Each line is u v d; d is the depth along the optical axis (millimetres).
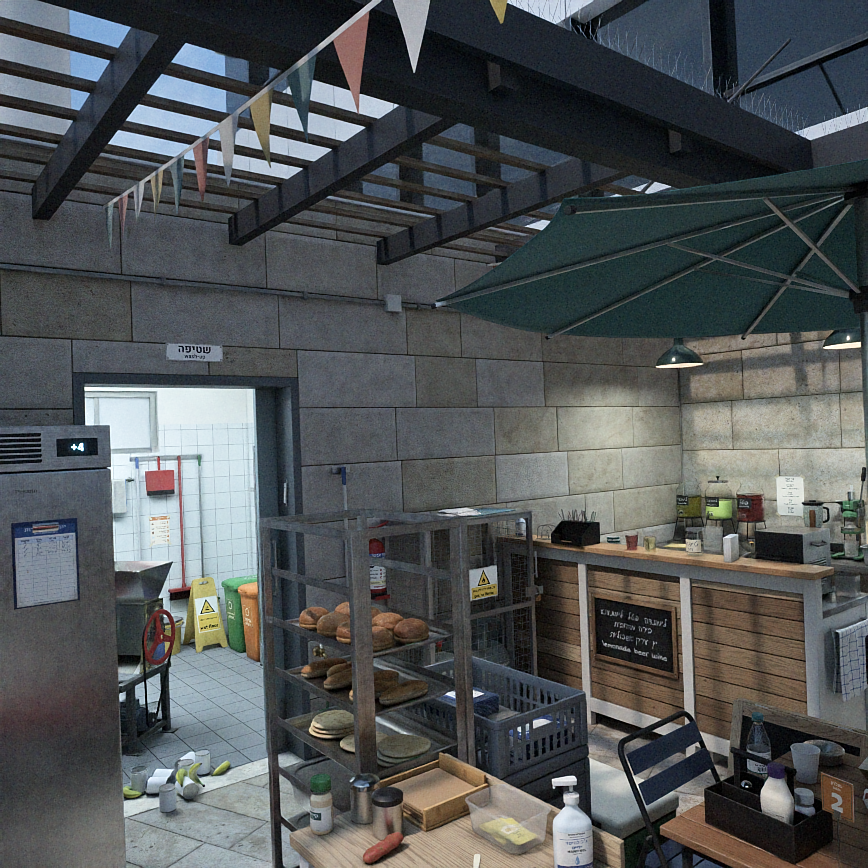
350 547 1950
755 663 3685
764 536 3791
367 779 1712
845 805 1641
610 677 4410
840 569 4881
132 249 3684
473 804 1734
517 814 1696
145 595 4556
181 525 6733
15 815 2723
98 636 2921
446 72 2241
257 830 3419
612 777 2914
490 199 3744
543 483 5389
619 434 5929
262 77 13330
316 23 1972
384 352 4584
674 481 6357
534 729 2294
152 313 3736
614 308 2563
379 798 1627
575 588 4614
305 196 3302
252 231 3770
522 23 2304
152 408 6713
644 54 6894
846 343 4564
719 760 3953
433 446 4791
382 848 1548
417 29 1491
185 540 6799
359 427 4456
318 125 11315
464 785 1789
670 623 4065
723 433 6120
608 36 7217
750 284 2452
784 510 5723
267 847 3270
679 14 6589
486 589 4417
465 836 1625
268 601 2382
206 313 3906
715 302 2570
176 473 6769
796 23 5767
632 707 4288
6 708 2719
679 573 4007
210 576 6931
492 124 2445
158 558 6646
